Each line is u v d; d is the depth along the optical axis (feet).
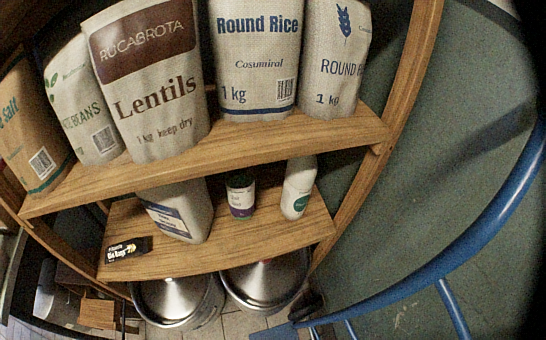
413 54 0.559
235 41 0.630
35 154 0.480
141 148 0.668
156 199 1.209
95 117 0.603
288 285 2.006
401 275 0.998
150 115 0.604
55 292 1.460
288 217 1.766
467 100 0.385
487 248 0.292
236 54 0.664
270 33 0.610
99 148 0.686
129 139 0.633
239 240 1.686
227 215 1.867
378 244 1.302
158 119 0.624
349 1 0.553
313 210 1.856
